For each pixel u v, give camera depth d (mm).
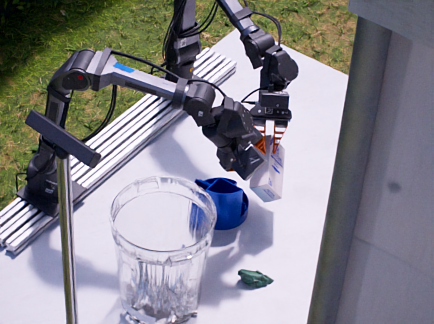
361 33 1283
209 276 2615
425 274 1477
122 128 2969
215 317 2524
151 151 2927
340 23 4753
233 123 2437
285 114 2666
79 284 2572
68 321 2332
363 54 1297
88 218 2732
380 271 1529
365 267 1542
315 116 3072
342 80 3200
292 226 2753
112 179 2840
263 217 2771
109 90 4304
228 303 2557
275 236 2725
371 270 1538
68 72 2431
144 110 3016
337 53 4590
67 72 2432
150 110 3003
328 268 1538
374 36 1276
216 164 2904
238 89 3140
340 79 3202
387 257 1506
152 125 2963
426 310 1512
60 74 2448
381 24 1253
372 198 1462
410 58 1302
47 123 2007
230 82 3161
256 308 2551
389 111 1365
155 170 2874
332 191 1455
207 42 4591
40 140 2590
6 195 3864
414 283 1500
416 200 1417
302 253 2687
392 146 1393
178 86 2428
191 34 2950
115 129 2937
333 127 3042
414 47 1290
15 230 2652
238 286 2598
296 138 2999
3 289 2545
